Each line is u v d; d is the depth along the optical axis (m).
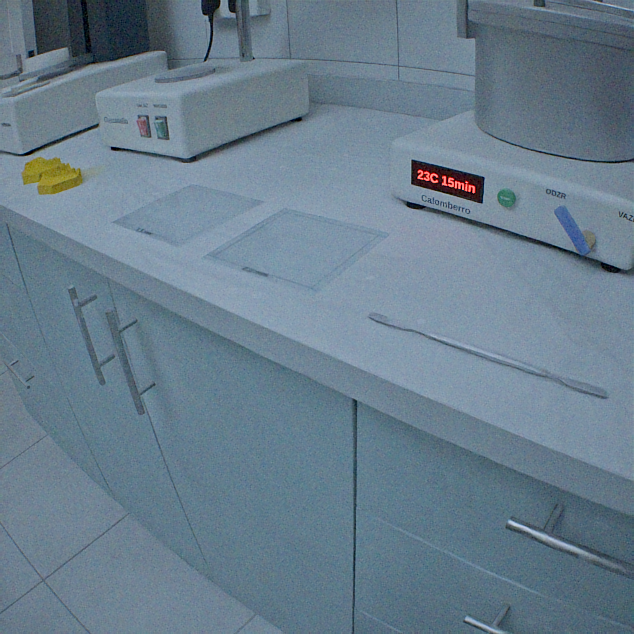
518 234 0.516
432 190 0.534
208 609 1.066
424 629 0.562
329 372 0.385
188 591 1.106
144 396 0.715
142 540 1.227
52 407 1.167
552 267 0.460
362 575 0.578
